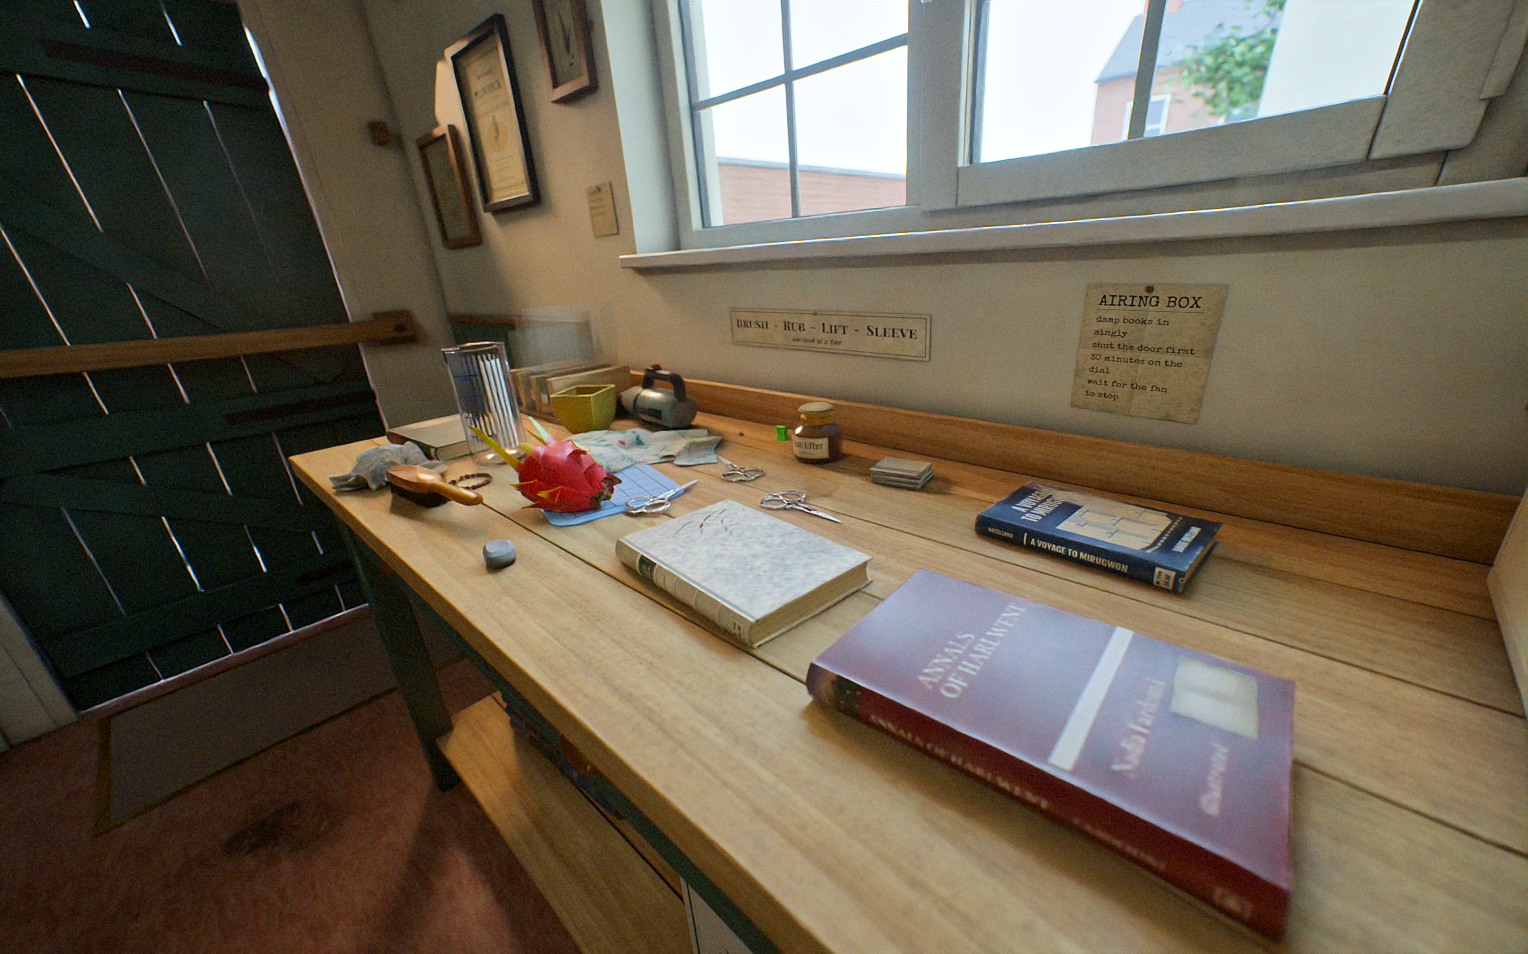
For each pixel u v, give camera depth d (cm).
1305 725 37.5
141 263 158.0
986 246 74.5
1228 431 66.0
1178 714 34.4
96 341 156.7
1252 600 50.1
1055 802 30.7
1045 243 69.8
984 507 70.7
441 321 210.3
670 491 79.6
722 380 121.2
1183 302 64.9
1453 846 30.5
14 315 147.6
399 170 192.5
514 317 173.6
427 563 64.7
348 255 187.4
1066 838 31.1
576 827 108.2
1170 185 70.7
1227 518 64.5
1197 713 34.4
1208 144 66.8
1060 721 34.3
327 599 204.3
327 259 185.7
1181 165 68.9
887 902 28.5
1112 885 28.9
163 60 154.6
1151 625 47.5
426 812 130.2
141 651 173.2
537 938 105.0
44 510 156.8
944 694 36.9
